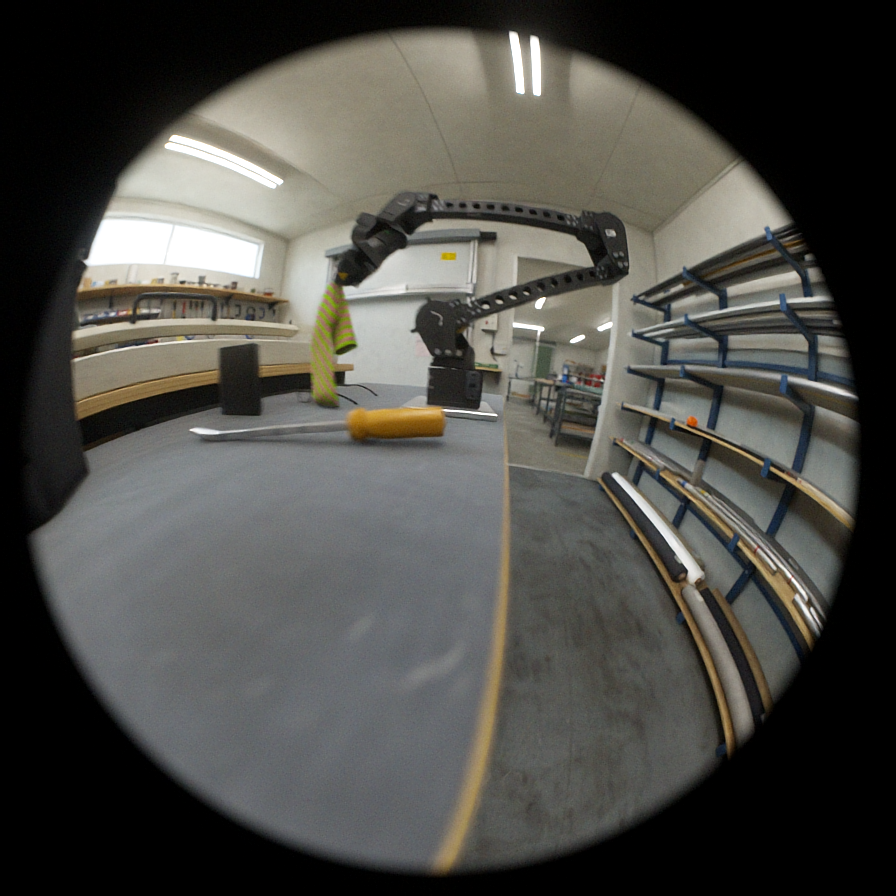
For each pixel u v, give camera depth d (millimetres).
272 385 598
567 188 1079
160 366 252
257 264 1886
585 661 573
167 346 255
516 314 6009
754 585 356
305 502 128
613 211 1134
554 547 1222
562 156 730
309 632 58
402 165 1077
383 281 2048
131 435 187
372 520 121
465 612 74
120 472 99
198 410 413
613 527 1385
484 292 1885
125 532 56
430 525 122
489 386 2153
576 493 1865
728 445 560
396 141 786
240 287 1772
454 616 72
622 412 1873
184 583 54
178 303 1135
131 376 191
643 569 976
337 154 833
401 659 55
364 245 328
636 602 780
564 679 524
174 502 96
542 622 772
